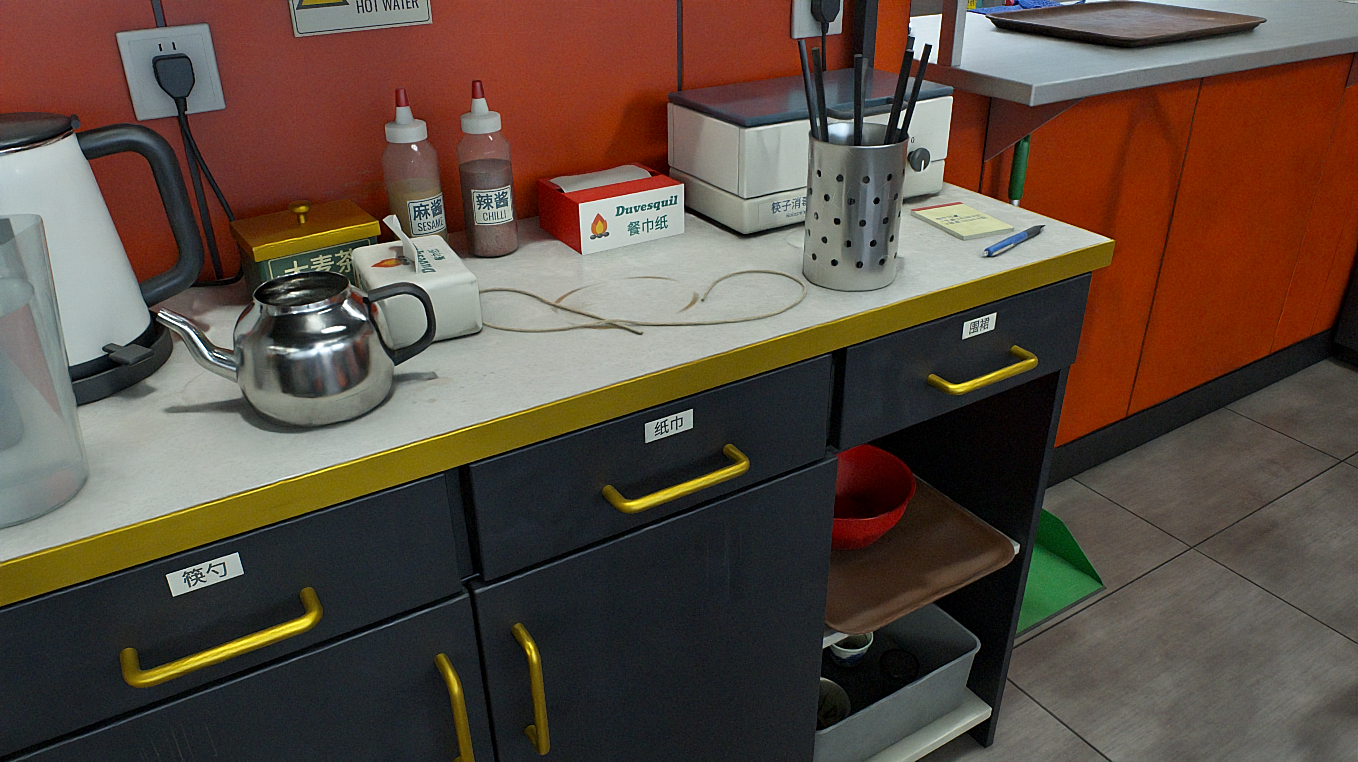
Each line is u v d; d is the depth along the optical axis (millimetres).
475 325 918
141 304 866
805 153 1138
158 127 982
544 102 1193
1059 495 2152
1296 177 2233
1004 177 1691
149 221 1013
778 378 936
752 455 960
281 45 1013
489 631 872
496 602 863
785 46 1345
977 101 1583
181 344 915
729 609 1036
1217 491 2155
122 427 780
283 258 943
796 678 1152
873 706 1336
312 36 1025
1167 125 1884
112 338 827
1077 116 1730
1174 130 1903
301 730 807
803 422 980
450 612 840
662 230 1152
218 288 1036
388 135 1016
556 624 912
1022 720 1590
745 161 1098
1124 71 1377
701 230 1176
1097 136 1782
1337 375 2631
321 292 838
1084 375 2078
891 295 997
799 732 1202
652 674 1012
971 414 1378
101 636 683
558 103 1203
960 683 1457
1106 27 1710
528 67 1164
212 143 1015
